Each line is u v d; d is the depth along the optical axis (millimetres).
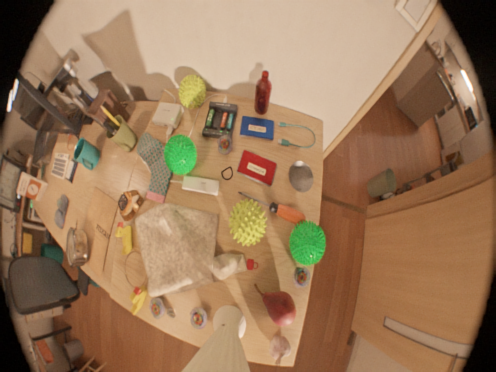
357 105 330
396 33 126
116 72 361
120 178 407
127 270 343
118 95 477
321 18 188
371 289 880
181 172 351
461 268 212
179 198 380
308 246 288
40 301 198
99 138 434
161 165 387
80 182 402
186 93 358
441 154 1326
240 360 169
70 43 168
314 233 290
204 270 325
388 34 140
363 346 845
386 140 1299
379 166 1234
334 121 418
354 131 1287
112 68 341
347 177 1197
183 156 320
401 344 465
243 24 243
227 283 349
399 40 133
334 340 966
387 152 1271
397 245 723
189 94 358
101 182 403
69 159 419
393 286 680
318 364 931
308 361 938
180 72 383
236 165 398
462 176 258
